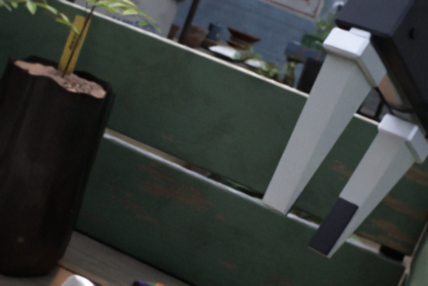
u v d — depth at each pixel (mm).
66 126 678
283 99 808
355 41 342
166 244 858
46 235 707
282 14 7978
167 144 848
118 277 802
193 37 6050
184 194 847
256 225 827
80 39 759
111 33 856
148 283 750
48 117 672
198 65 831
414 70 363
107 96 711
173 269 858
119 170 866
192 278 852
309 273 815
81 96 673
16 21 889
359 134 789
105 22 857
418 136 400
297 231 815
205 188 840
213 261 844
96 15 860
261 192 823
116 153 866
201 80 832
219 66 825
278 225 820
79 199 737
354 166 793
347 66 344
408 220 781
